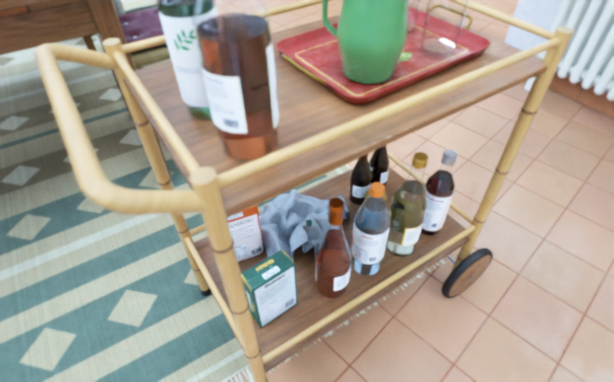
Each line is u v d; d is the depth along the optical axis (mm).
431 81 671
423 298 1204
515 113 1895
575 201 1483
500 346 1097
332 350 1097
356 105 622
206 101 571
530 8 1986
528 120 786
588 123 1830
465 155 1679
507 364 1062
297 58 729
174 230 1402
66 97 489
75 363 1075
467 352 1086
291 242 998
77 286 1245
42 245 1362
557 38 672
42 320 1165
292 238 1000
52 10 1050
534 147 1711
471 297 1205
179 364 1069
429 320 1154
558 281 1241
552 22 1925
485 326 1139
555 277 1251
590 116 1870
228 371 1055
